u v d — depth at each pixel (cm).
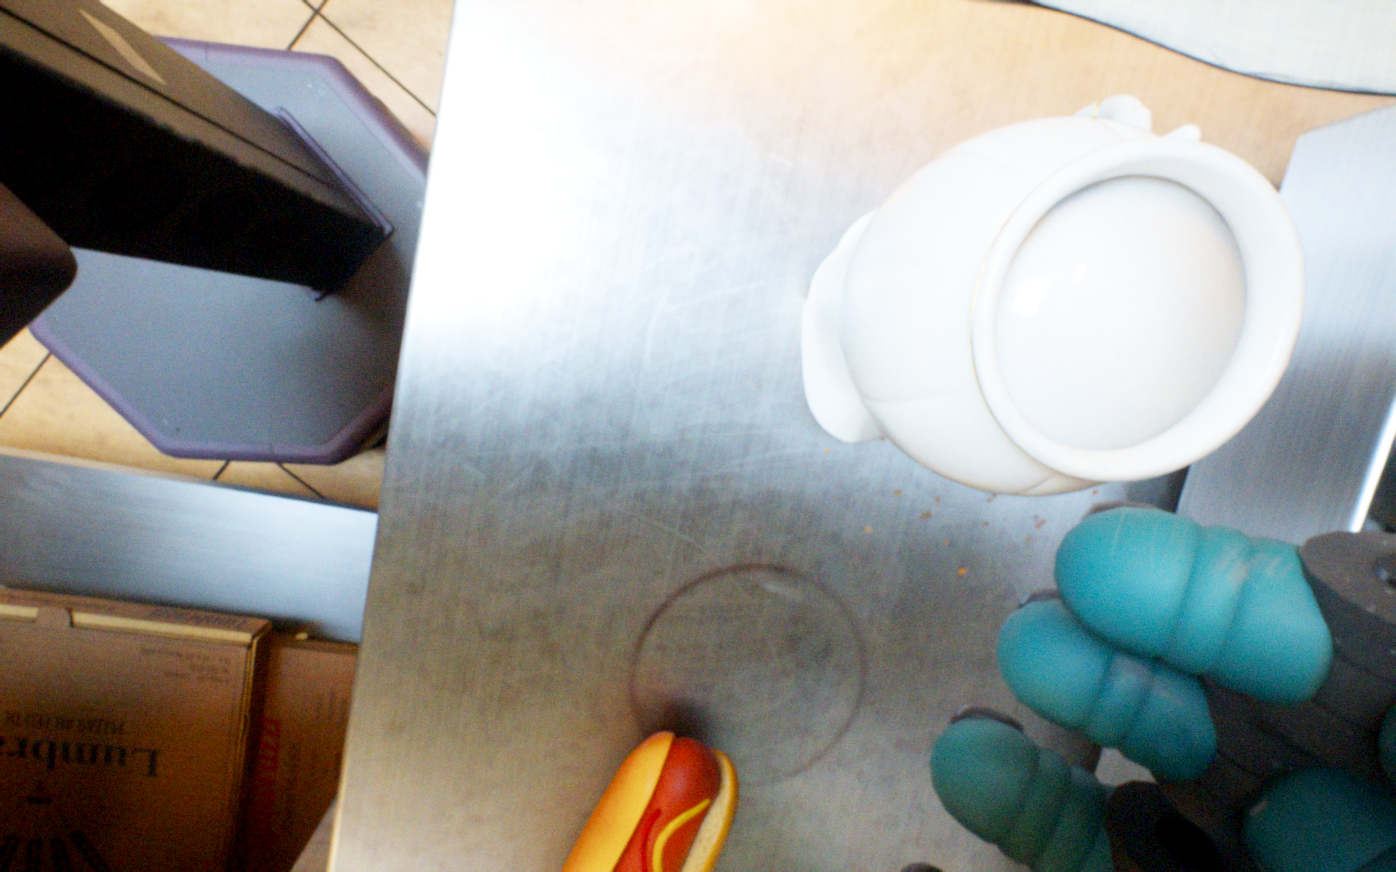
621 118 20.9
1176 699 6.5
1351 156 19.4
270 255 65.3
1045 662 7.1
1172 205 12.5
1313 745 5.3
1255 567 5.4
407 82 102.1
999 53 21.6
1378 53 22.5
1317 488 18.5
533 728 23.7
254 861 84.9
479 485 22.3
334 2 99.6
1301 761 5.8
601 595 23.2
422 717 23.3
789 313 22.3
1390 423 17.2
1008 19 21.4
